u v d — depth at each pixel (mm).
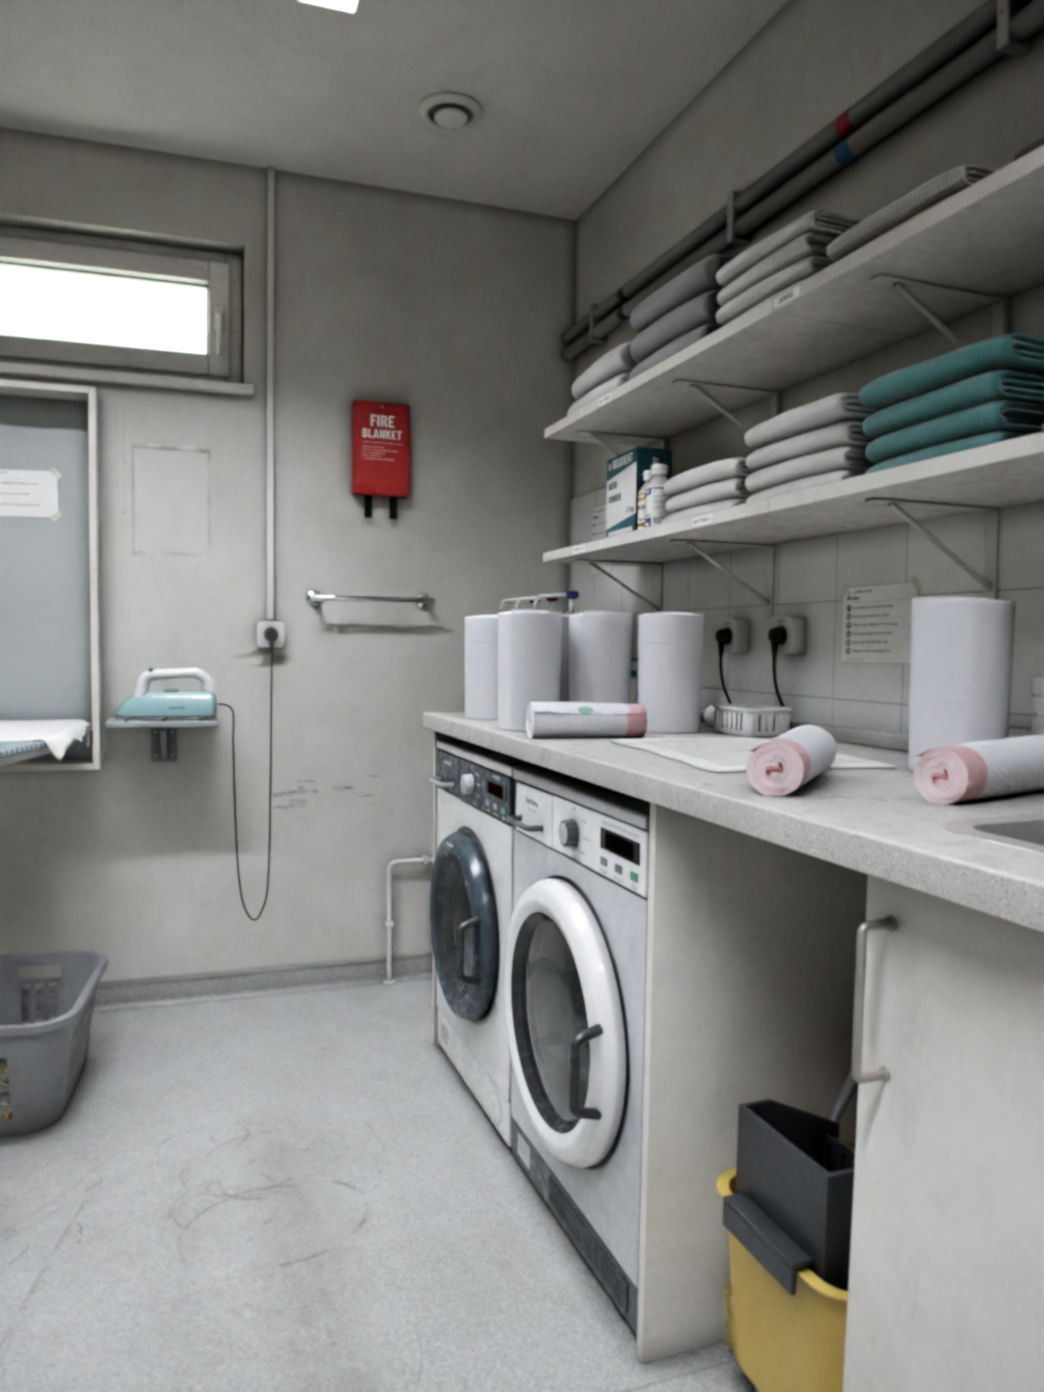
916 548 1726
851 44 1875
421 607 3088
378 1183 1936
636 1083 1463
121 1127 2141
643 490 2307
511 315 3135
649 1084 1413
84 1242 1718
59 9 2106
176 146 2717
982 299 1523
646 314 2171
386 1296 1591
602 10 2113
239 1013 2831
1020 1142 817
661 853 1394
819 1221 1152
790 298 1571
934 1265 912
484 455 3135
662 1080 1420
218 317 2832
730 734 1994
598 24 2162
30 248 2694
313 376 2934
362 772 3065
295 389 2918
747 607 2244
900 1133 957
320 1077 2416
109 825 2818
